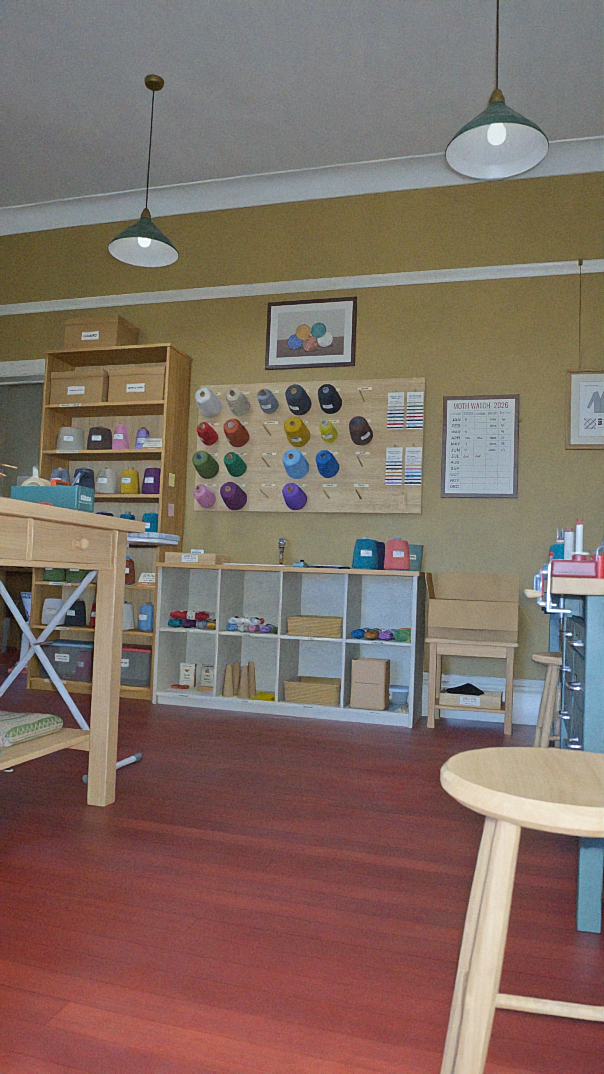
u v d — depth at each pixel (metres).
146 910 1.629
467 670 4.198
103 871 1.833
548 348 4.178
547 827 0.816
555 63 3.476
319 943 1.511
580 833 0.806
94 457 4.761
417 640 3.969
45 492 2.360
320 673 4.404
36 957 1.402
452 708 3.863
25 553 1.955
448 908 1.699
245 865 1.915
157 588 4.399
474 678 4.173
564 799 0.836
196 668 4.625
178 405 4.603
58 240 5.133
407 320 4.413
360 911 1.669
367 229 4.515
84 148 4.364
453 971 1.416
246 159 4.430
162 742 3.295
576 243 4.167
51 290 5.123
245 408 4.554
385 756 3.198
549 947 1.523
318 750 3.265
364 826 2.263
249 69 3.621
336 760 3.094
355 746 3.373
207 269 4.798
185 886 1.767
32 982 1.314
